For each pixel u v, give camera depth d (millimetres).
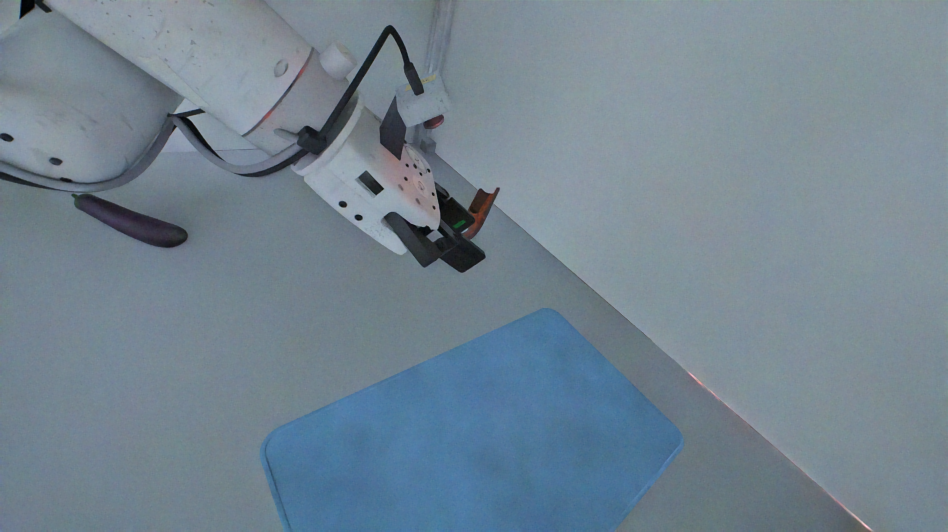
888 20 467
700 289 708
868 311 539
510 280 841
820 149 539
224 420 475
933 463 522
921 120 464
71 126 198
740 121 604
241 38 204
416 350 632
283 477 443
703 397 718
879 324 533
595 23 748
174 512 396
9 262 565
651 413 655
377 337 632
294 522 414
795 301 601
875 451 567
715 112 627
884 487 568
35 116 188
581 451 566
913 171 478
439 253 307
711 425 671
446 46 1094
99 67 209
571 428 592
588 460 558
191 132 254
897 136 482
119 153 221
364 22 962
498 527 461
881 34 473
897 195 493
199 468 431
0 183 678
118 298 566
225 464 440
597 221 844
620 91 740
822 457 619
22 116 186
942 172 461
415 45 1078
